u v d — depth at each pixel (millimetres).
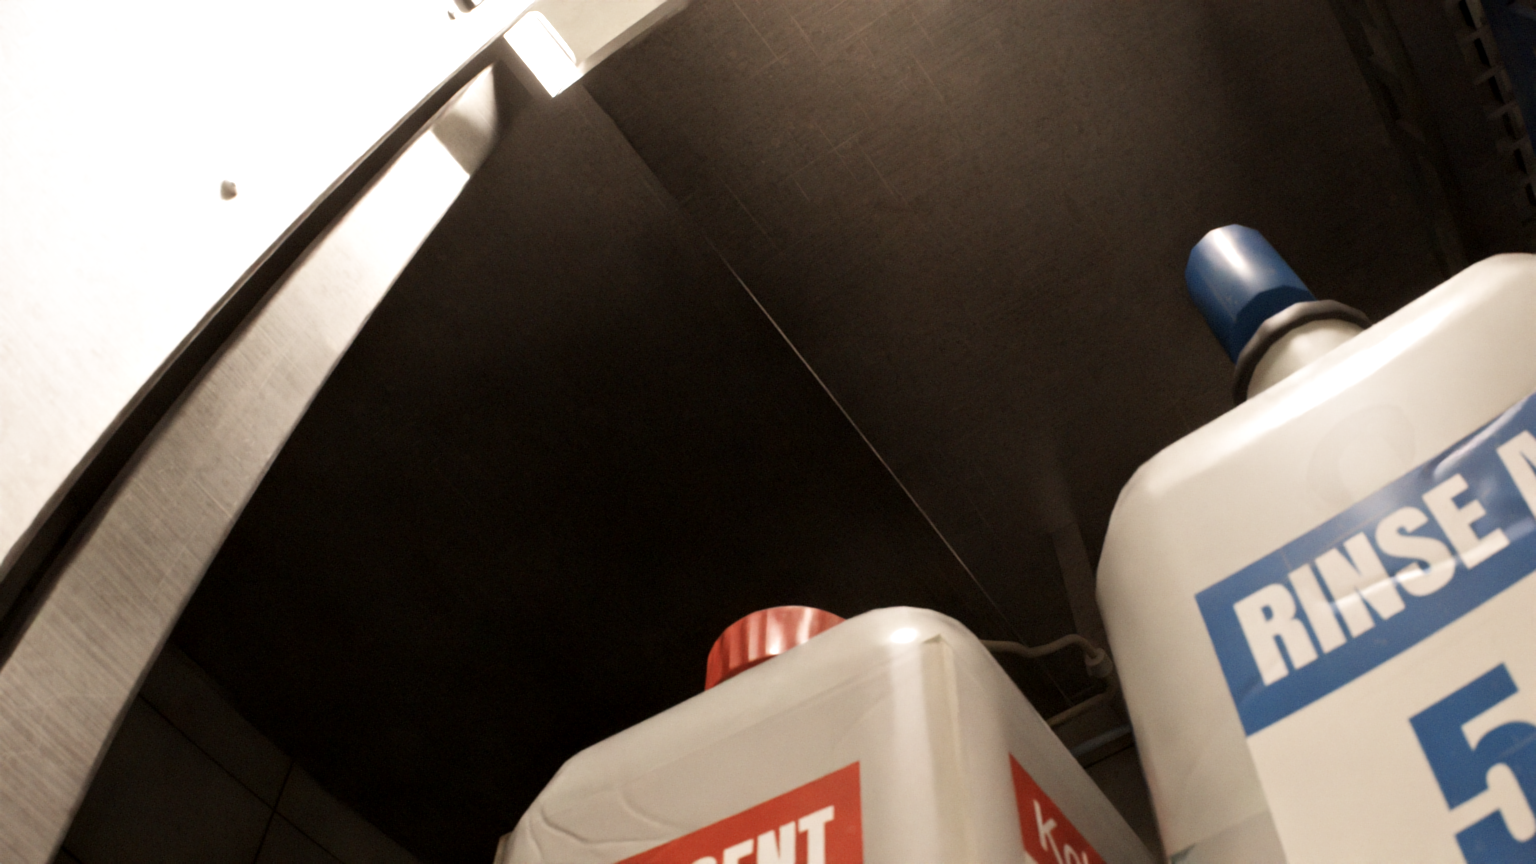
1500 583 155
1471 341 196
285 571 941
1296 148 734
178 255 280
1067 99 723
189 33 325
